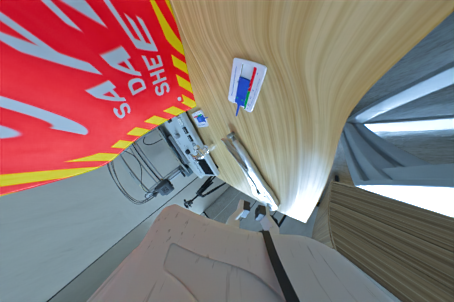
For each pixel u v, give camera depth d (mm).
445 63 292
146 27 92
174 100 180
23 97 79
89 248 498
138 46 92
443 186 139
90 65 82
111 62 86
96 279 799
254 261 50
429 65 296
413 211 364
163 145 757
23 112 81
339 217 371
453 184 137
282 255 54
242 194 1582
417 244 321
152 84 130
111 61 86
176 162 841
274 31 53
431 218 353
